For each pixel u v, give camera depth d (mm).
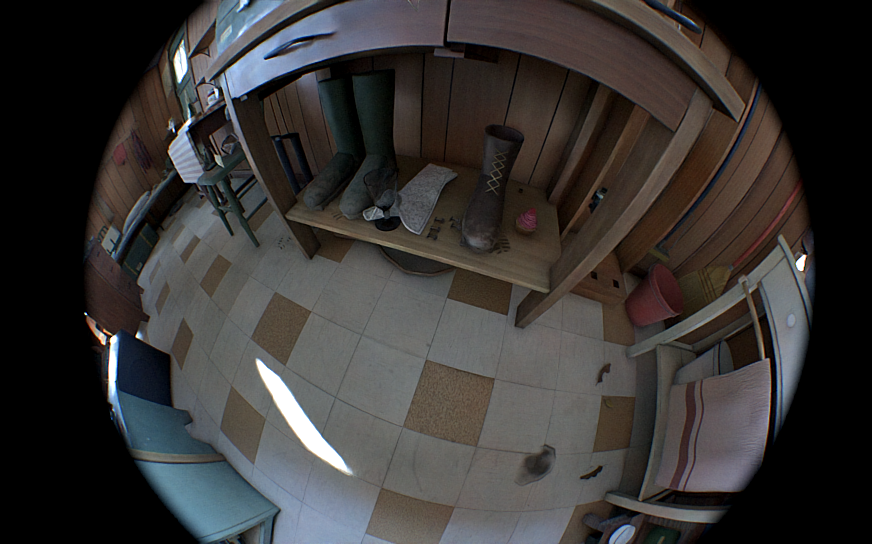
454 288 763
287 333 597
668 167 153
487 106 550
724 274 352
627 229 264
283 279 707
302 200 598
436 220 576
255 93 219
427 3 94
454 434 499
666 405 356
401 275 772
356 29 123
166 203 834
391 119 495
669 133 125
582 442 472
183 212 918
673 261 705
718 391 141
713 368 226
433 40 139
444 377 593
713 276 420
